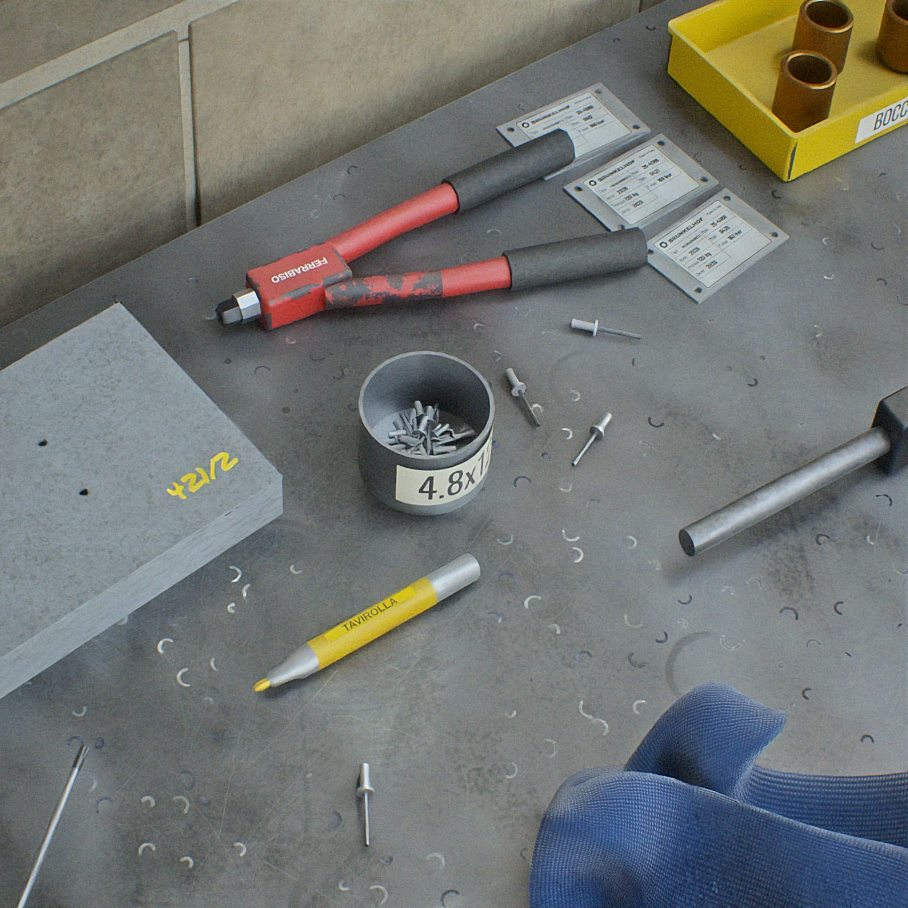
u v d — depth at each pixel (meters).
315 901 0.919
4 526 1.013
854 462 1.079
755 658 1.022
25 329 1.145
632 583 1.049
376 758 0.972
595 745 0.983
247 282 1.151
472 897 0.925
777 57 1.346
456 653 1.015
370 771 0.967
